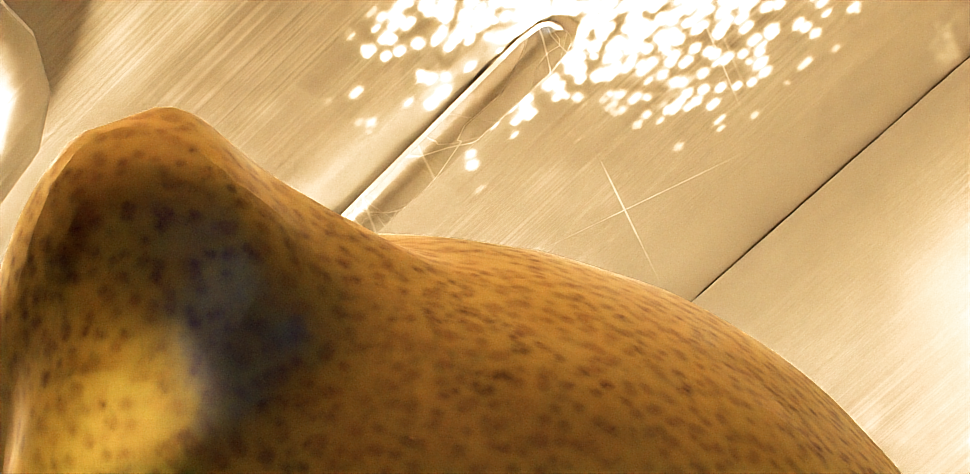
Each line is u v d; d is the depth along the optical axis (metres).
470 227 0.636
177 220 0.158
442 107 0.610
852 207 0.655
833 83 0.645
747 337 0.179
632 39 0.616
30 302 0.160
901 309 0.634
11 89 0.540
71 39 0.566
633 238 0.656
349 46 0.591
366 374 0.158
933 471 0.611
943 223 0.637
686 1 0.614
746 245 0.670
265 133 0.598
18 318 0.161
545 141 0.627
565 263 0.176
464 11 0.594
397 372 0.158
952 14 0.644
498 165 0.627
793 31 0.631
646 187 0.647
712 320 0.177
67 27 0.563
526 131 0.623
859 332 0.639
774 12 0.625
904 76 0.652
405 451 0.155
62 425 0.157
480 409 0.157
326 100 0.598
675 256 0.664
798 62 0.637
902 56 0.647
